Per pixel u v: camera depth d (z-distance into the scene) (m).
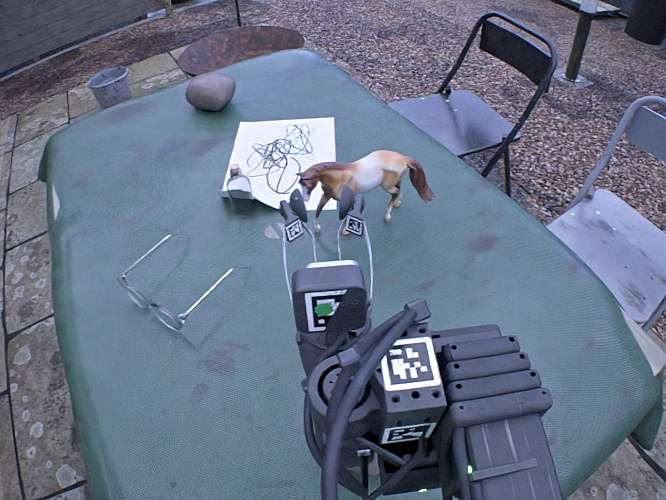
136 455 0.472
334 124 0.926
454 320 0.589
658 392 0.486
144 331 0.601
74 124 0.990
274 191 0.788
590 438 0.446
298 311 0.312
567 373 0.512
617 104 2.372
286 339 0.586
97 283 0.657
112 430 0.489
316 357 0.343
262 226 0.732
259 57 1.172
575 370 0.512
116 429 0.491
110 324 0.606
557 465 0.431
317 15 3.441
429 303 0.611
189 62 2.257
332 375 0.253
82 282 0.656
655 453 1.033
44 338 1.441
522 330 0.568
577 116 2.264
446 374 0.235
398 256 0.672
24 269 1.681
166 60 3.018
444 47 2.889
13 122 2.672
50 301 1.558
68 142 0.945
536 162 1.967
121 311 0.624
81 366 0.555
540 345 0.549
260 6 3.748
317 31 3.167
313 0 3.761
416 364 0.231
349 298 0.307
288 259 0.680
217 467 0.471
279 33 2.388
